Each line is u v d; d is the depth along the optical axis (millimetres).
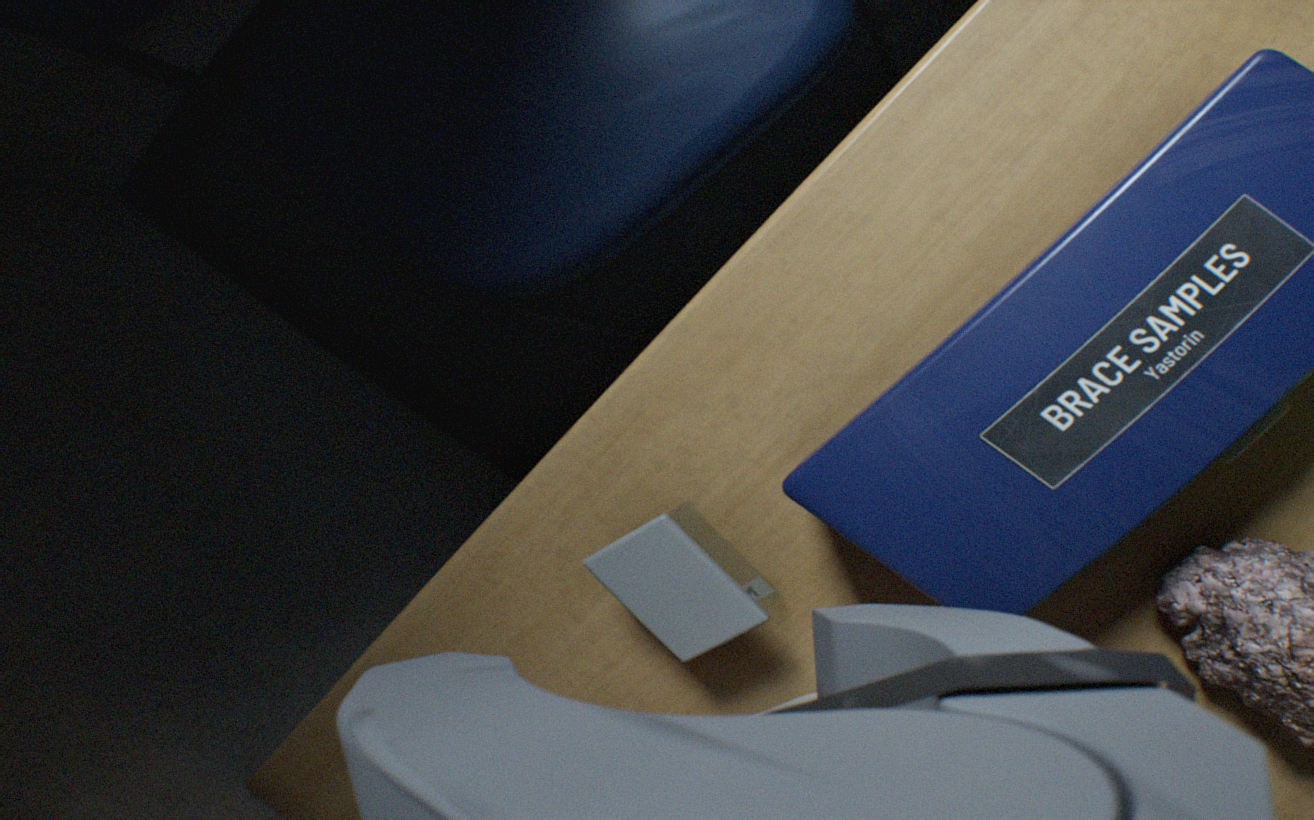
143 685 444
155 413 734
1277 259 224
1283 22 263
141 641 476
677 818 66
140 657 463
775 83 570
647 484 339
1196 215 230
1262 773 60
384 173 646
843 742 80
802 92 585
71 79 988
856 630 135
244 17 1134
